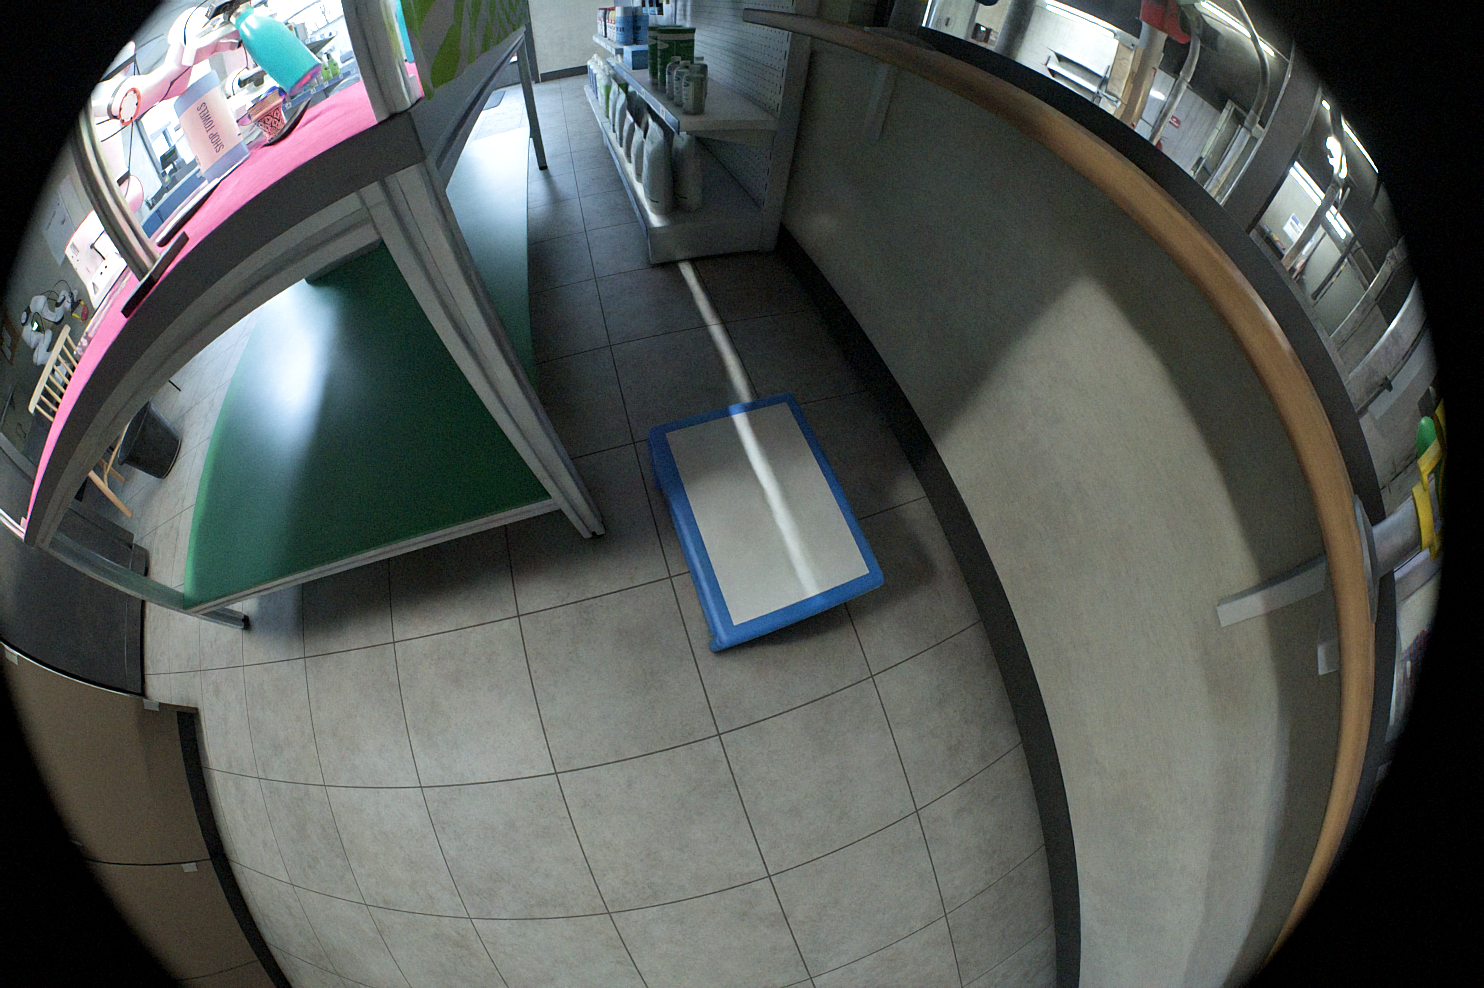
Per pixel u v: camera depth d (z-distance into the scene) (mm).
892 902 487
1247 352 101
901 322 783
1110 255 312
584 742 621
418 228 191
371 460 574
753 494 601
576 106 2014
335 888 368
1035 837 518
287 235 139
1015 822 543
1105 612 437
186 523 677
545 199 1342
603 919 466
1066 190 328
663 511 813
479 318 275
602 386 937
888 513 835
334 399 627
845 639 722
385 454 580
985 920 435
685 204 1048
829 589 548
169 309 99
